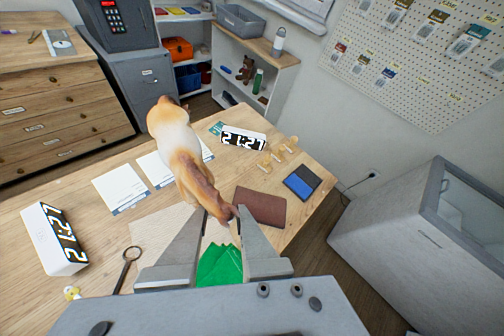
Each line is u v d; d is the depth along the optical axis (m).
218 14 1.438
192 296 0.079
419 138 1.121
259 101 1.658
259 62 1.705
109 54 1.191
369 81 1.137
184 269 0.096
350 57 1.144
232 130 0.620
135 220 0.454
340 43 1.126
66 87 1.044
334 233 1.398
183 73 2.165
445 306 0.932
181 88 1.987
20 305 0.330
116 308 0.072
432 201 0.810
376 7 0.945
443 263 0.819
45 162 1.239
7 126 0.980
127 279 0.383
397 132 1.190
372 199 1.321
